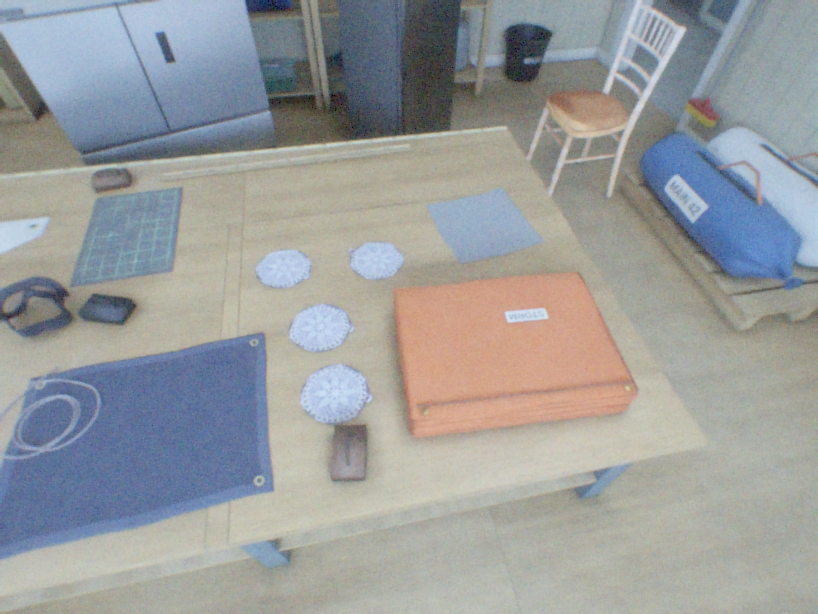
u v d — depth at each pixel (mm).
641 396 1177
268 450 1070
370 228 1577
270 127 2450
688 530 1546
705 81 2883
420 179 1763
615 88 3608
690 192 2220
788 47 2363
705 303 2194
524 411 1064
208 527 964
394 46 2279
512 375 1089
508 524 1550
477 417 1056
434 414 1023
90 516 973
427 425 1047
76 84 1909
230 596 1407
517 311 1209
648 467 1682
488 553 1493
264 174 1769
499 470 1050
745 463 1697
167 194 1677
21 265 1441
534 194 1713
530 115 3317
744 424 1796
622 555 1495
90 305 1297
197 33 1994
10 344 1251
